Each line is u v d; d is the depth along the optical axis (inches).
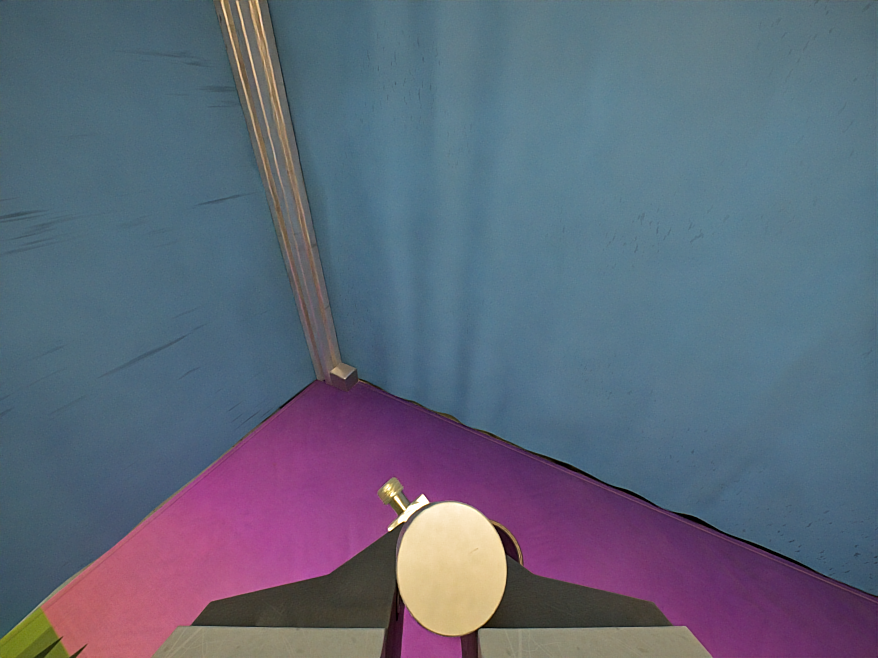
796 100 8.21
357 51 12.97
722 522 15.79
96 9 10.54
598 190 11.32
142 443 15.59
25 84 9.71
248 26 13.16
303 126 16.07
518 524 16.39
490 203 13.43
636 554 15.21
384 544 3.68
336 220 18.30
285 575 14.55
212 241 15.95
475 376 18.91
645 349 13.50
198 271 15.76
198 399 17.50
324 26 13.18
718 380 12.69
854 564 13.43
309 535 15.97
